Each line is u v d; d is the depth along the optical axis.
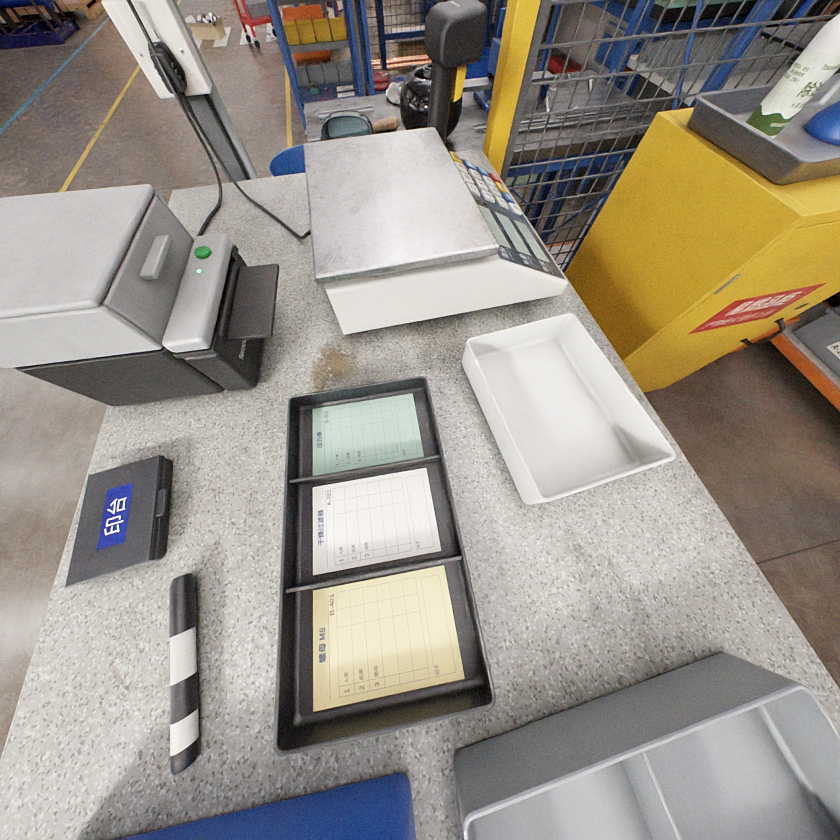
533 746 0.181
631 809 0.181
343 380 0.333
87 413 1.330
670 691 0.193
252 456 0.294
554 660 0.217
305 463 0.285
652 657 0.217
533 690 0.210
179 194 0.517
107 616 0.235
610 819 0.179
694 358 0.998
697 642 0.220
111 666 0.220
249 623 0.231
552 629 0.226
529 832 0.178
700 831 0.176
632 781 0.182
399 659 0.215
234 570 0.248
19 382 1.415
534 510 0.265
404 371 0.337
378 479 0.276
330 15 3.680
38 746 0.201
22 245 0.216
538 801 0.183
